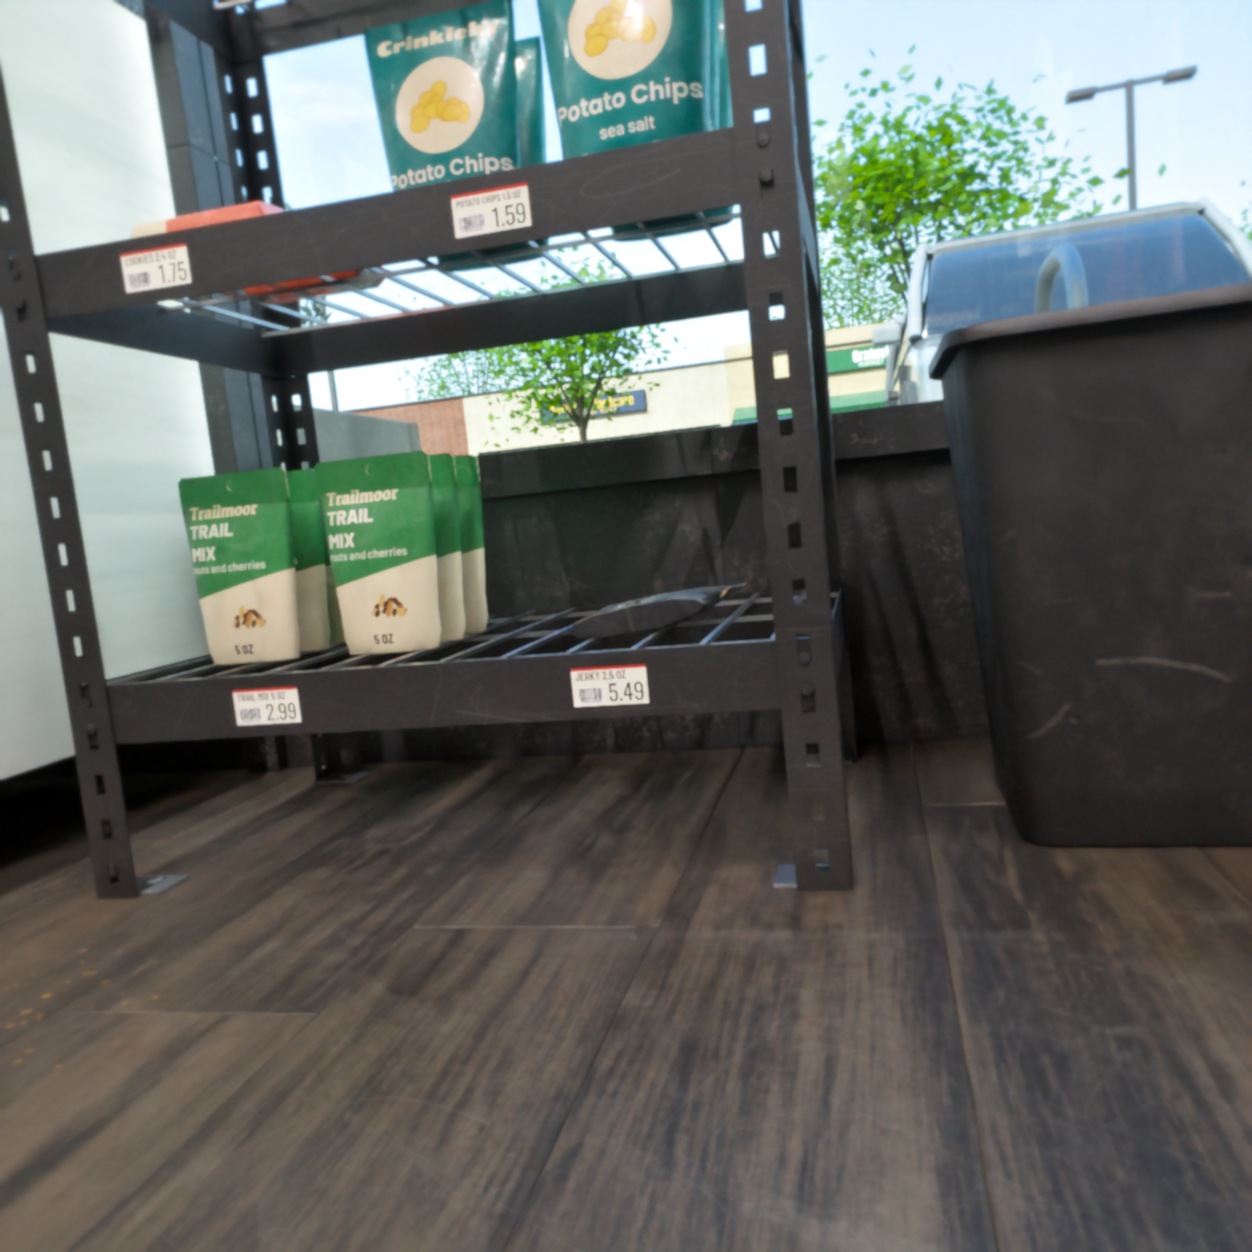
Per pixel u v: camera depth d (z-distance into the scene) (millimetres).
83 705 834
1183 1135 423
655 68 734
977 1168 413
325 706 787
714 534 1125
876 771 999
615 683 730
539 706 747
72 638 830
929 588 1079
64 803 1219
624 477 1120
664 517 1136
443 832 940
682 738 1163
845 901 690
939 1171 413
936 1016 531
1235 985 536
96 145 1065
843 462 1084
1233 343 662
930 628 1084
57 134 1014
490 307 1101
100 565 1021
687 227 893
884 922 651
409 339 1127
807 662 693
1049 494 704
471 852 874
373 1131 480
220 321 1068
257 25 1122
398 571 841
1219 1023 502
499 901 753
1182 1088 454
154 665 1085
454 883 802
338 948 698
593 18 745
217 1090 532
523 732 1207
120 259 780
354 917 752
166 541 1117
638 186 684
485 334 1106
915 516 1074
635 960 631
